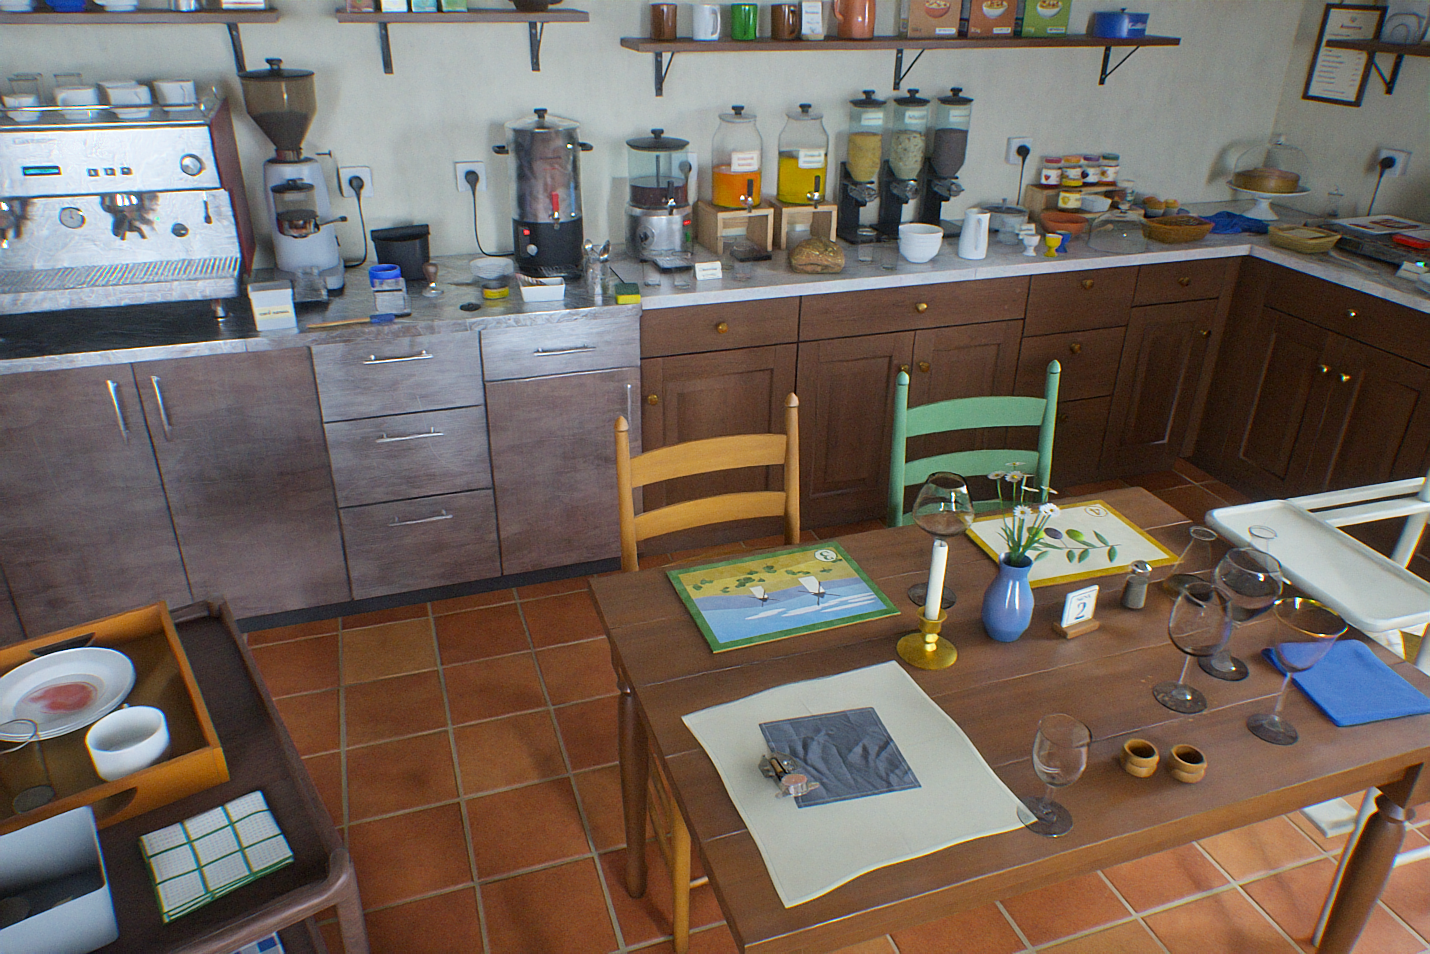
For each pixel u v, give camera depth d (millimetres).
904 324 3167
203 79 2769
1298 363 3376
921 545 1940
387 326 2572
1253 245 3449
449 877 2154
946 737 1461
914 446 3389
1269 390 3501
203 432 2562
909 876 1240
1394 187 3574
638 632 1678
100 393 2443
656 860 2203
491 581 3102
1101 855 1306
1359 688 1569
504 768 2444
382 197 3046
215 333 2501
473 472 2851
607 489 3017
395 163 3018
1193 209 3931
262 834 1301
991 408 2278
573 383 2834
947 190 3442
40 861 1218
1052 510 1536
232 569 2743
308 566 2811
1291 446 3454
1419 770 1549
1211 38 3749
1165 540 1971
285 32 2784
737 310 2957
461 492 2869
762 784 1373
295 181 2641
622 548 2032
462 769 2439
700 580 1811
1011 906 2110
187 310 2655
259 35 2767
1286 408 3445
